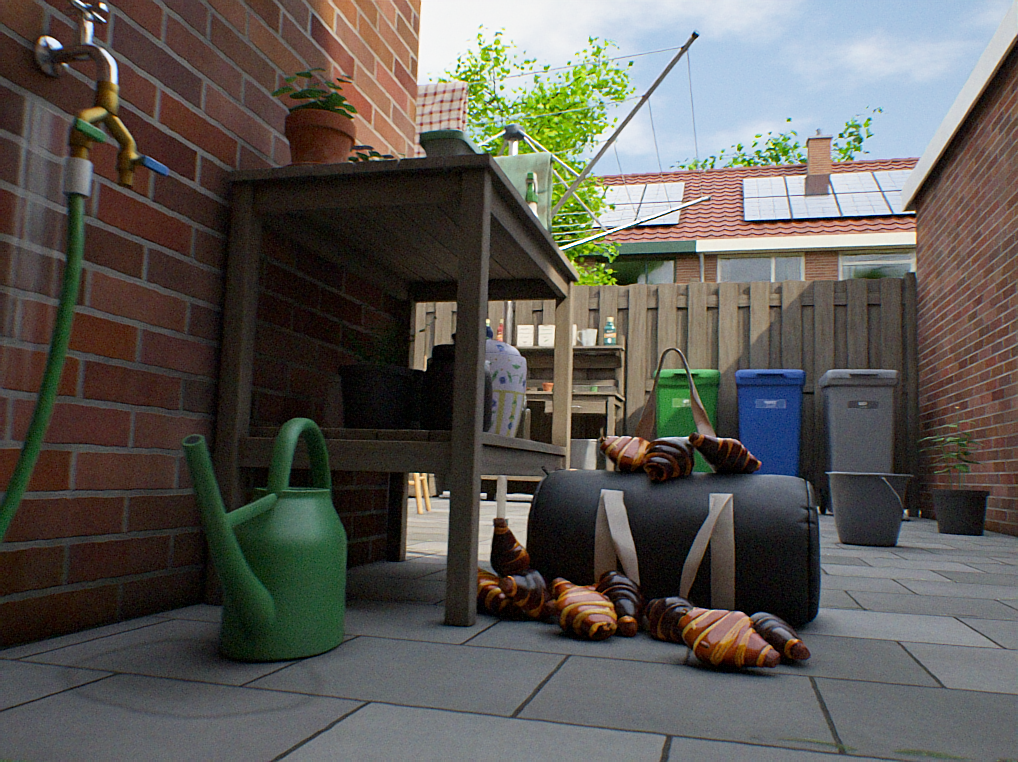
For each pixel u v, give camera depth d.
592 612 1.201
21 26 1.031
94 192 1.153
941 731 0.807
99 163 1.161
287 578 1.011
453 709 0.829
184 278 1.345
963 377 4.994
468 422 1.296
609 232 3.996
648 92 2.927
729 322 6.603
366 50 2.009
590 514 1.426
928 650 1.202
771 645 1.093
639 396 6.727
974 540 3.687
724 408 6.546
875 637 1.290
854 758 0.720
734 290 6.619
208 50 1.402
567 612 1.208
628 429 6.723
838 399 5.788
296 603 1.015
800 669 1.055
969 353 4.872
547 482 1.506
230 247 1.440
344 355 1.907
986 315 4.553
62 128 1.096
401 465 1.328
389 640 1.149
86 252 1.139
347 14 1.908
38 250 1.060
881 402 5.720
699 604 1.372
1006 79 4.240
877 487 3.124
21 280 1.035
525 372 1.736
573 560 1.417
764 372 5.909
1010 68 4.179
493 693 0.894
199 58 1.378
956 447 5.136
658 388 6.112
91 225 1.148
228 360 1.418
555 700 0.874
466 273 1.322
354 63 1.946
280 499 1.049
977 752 0.747
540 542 1.439
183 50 1.337
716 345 6.642
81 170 0.983
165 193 1.298
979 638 1.309
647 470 1.457
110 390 1.186
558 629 1.272
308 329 1.743
